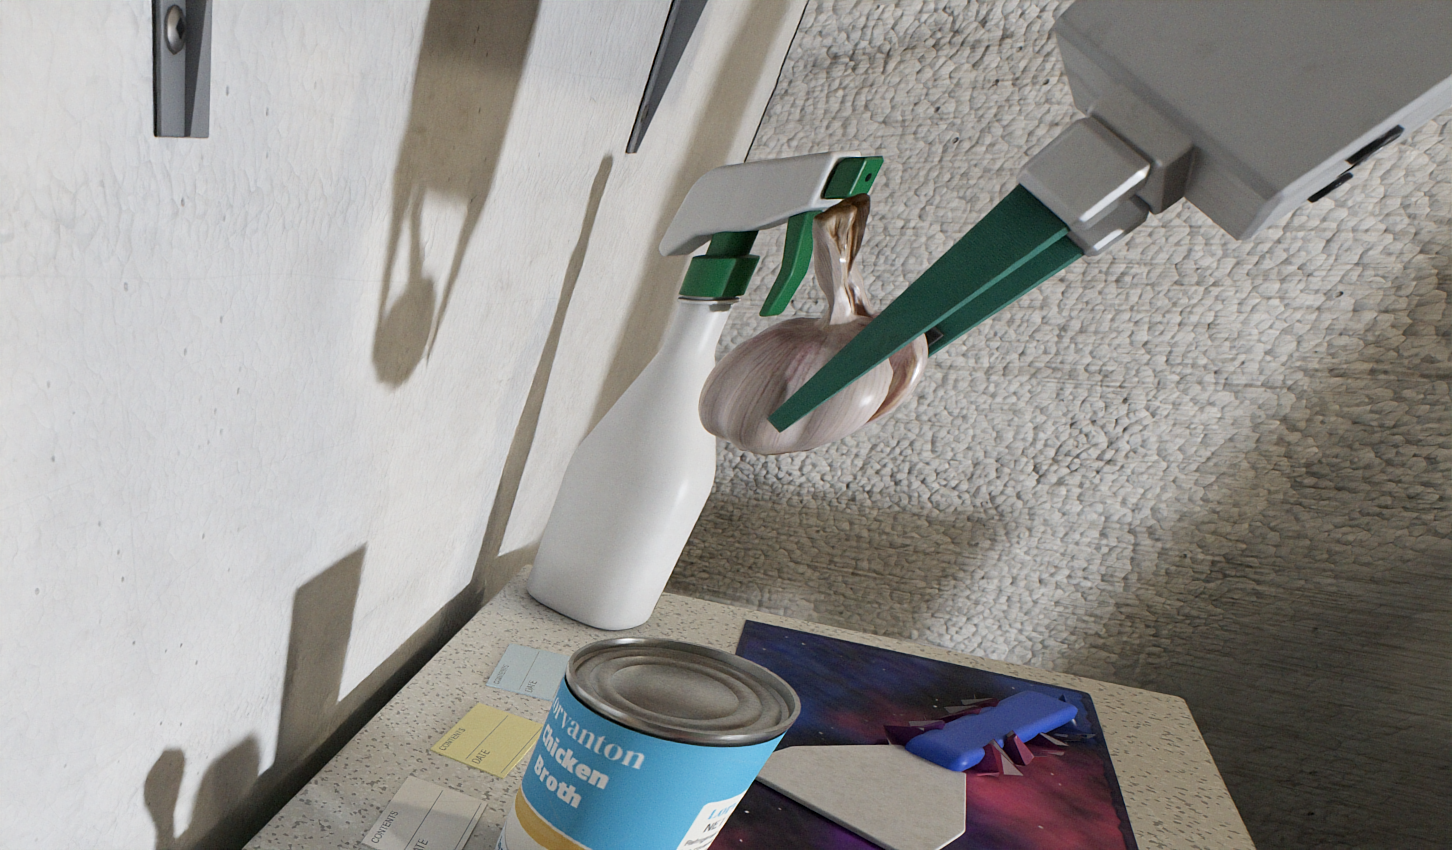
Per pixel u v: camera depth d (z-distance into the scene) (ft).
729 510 3.194
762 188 1.275
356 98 0.797
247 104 0.679
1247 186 0.486
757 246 2.714
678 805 0.860
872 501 2.888
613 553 1.660
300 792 1.334
